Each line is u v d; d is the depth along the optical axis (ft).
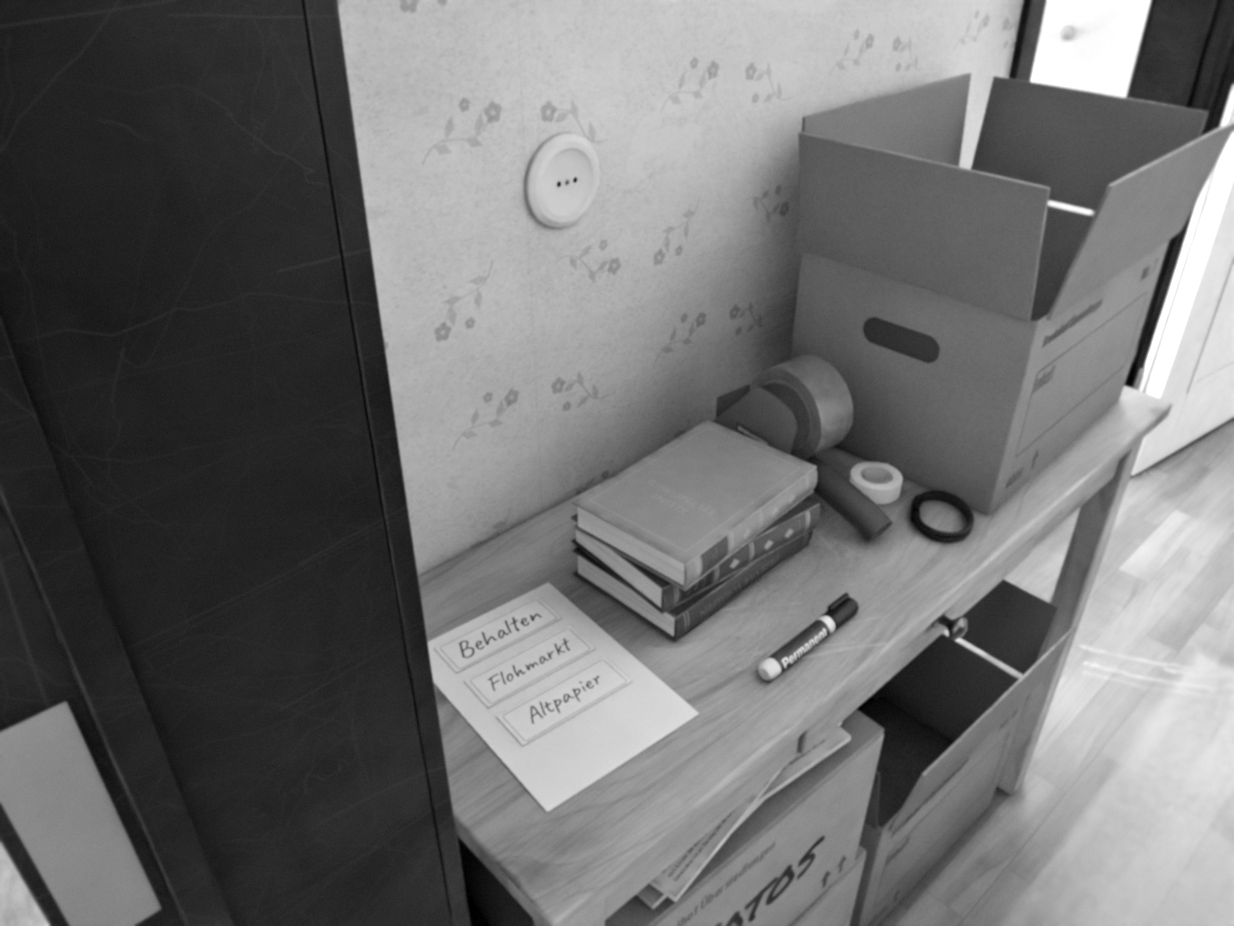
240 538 1.106
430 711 1.462
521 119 2.605
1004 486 3.263
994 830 4.993
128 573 1.025
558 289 2.954
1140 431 3.757
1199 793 5.171
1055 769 5.326
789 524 2.931
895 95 3.538
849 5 3.365
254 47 0.898
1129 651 6.117
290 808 1.337
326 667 1.279
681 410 3.639
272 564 1.152
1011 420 3.068
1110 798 5.154
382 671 1.356
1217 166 6.531
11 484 0.866
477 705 2.540
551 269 2.901
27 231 0.828
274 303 1.019
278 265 1.005
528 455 3.159
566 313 3.018
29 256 0.837
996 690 4.802
